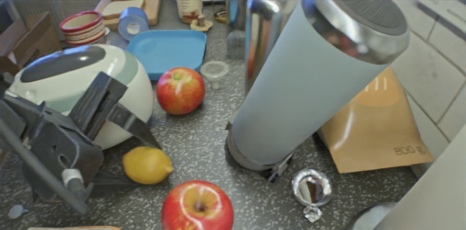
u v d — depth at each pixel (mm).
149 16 679
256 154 288
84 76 299
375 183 326
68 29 427
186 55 564
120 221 300
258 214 303
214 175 344
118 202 319
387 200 307
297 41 174
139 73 346
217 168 352
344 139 289
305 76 181
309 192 320
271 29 306
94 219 302
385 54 148
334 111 208
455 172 143
